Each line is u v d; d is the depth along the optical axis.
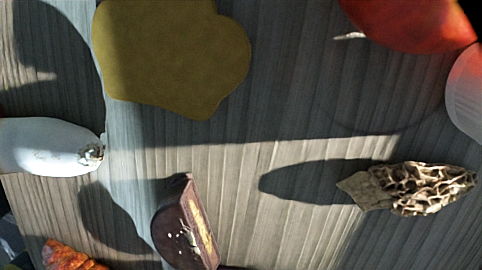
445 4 0.052
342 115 0.127
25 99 0.181
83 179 0.200
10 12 0.153
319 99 0.127
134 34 0.128
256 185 0.159
